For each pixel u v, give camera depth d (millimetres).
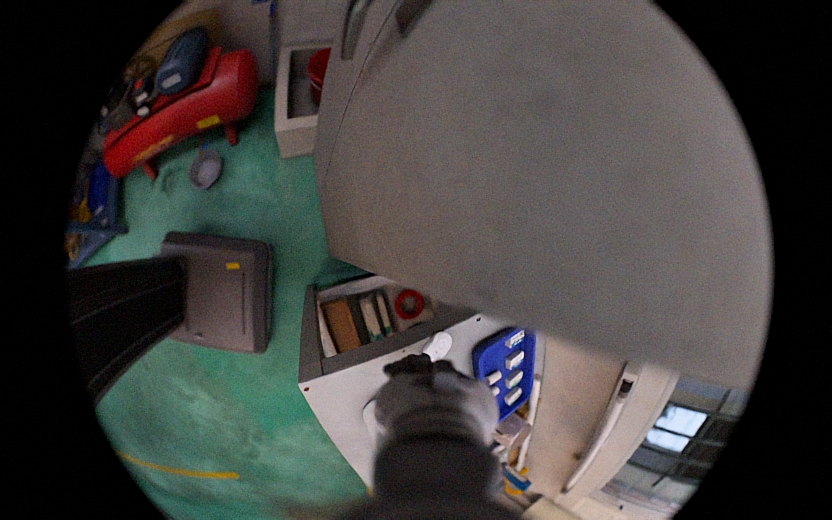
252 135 761
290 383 961
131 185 366
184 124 355
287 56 532
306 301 683
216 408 724
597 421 358
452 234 119
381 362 299
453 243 121
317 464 1024
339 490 1099
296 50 545
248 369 848
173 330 427
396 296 976
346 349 882
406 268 189
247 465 767
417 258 167
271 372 911
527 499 600
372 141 188
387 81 132
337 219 495
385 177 183
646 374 250
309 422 1010
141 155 265
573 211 57
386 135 159
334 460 1084
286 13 313
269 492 809
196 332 536
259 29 329
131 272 210
